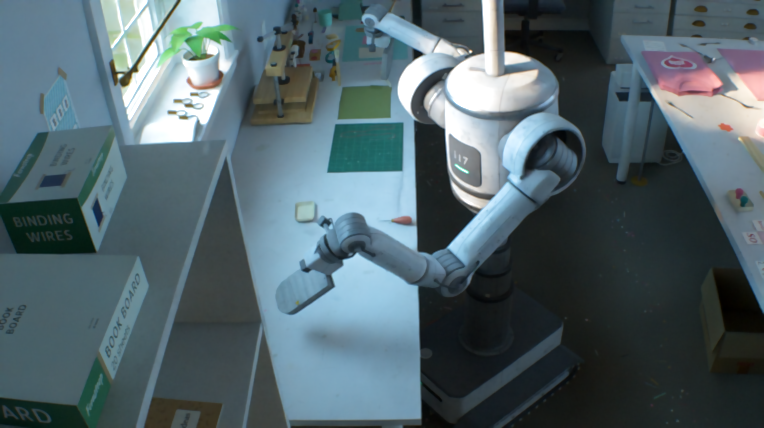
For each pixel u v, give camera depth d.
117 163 0.998
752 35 4.600
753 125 2.661
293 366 1.759
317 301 1.932
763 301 1.930
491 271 2.359
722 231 3.395
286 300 1.794
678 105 2.785
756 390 2.631
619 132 3.742
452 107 1.985
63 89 1.231
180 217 0.956
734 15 4.515
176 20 2.339
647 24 4.538
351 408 1.654
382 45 2.677
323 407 1.659
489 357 2.556
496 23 1.844
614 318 2.993
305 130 2.603
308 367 1.755
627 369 2.774
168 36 2.356
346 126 2.606
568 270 3.237
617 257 3.288
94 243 0.897
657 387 2.692
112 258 0.819
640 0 4.434
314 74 3.157
